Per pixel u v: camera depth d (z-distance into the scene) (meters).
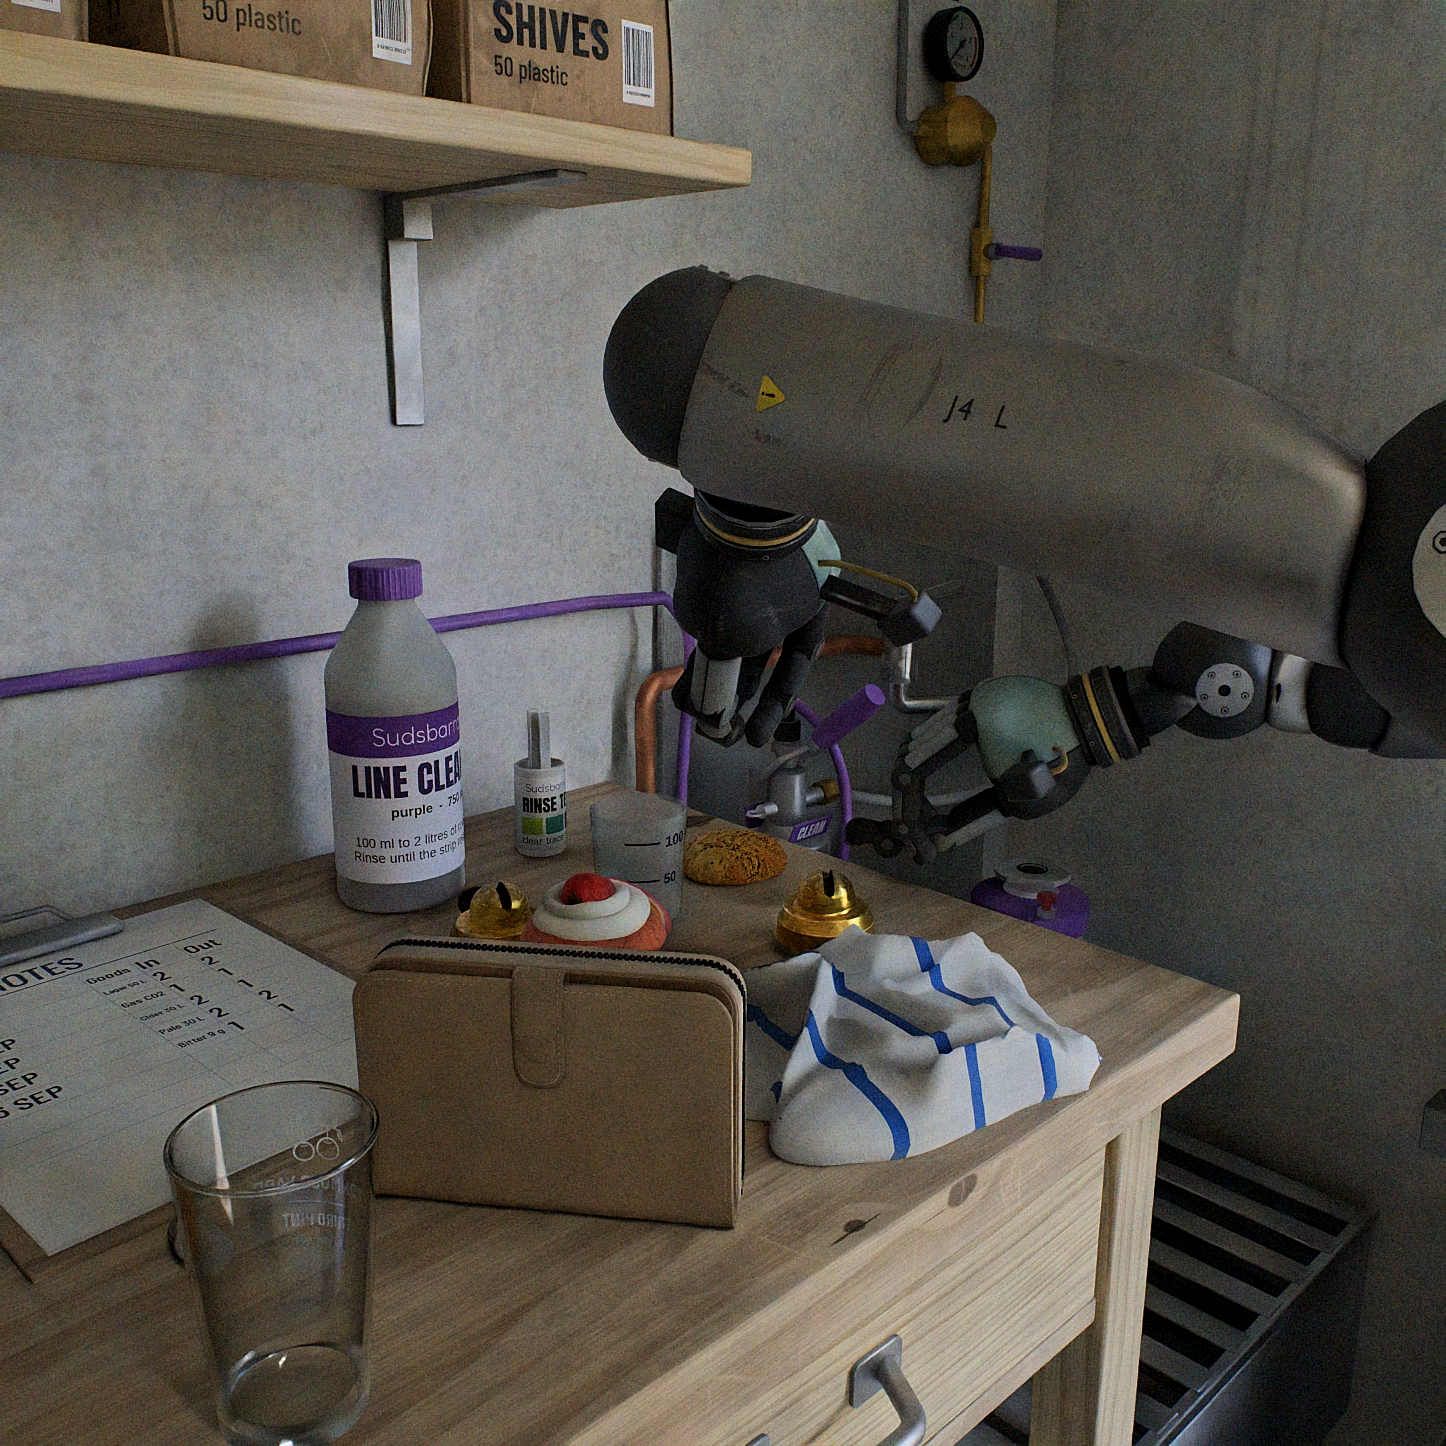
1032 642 1.524
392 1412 0.448
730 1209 0.534
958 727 0.838
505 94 0.762
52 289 0.772
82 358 0.789
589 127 0.751
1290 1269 1.188
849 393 0.428
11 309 0.759
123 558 0.826
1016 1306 0.697
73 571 0.807
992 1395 0.700
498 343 0.985
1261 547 0.357
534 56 0.769
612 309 1.051
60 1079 0.644
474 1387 0.459
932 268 1.311
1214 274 1.308
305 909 0.858
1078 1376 0.786
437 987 0.526
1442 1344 1.326
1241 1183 1.327
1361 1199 1.359
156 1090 0.634
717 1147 0.527
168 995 0.729
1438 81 1.146
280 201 0.854
